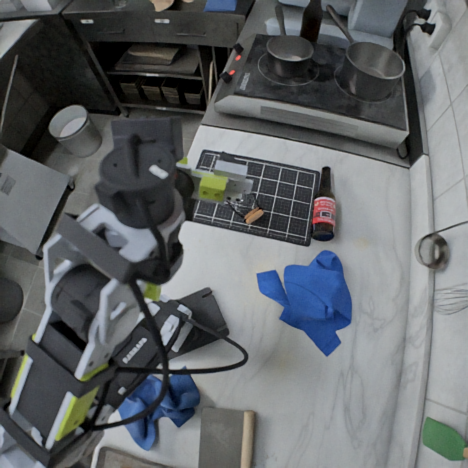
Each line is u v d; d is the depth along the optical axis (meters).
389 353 0.584
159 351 0.200
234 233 0.689
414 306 0.590
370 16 0.845
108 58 1.627
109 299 0.181
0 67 1.019
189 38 1.224
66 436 0.225
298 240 0.678
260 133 0.799
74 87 1.688
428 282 0.559
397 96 0.726
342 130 0.751
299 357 0.588
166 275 0.221
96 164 1.838
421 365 0.501
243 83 0.738
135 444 0.523
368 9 0.823
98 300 0.201
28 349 0.212
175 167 0.201
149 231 0.218
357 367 0.576
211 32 1.171
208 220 0.699
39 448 0.197
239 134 0.794
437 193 0.616
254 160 0.758
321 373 0.575
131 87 1.696
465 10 0.539
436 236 0.539
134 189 0.179
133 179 0.184
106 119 1.985
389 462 0.489
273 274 0.650
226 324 0.616
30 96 1.730
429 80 0.715
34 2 1.098
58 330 0.230
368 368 0.574
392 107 0.710
